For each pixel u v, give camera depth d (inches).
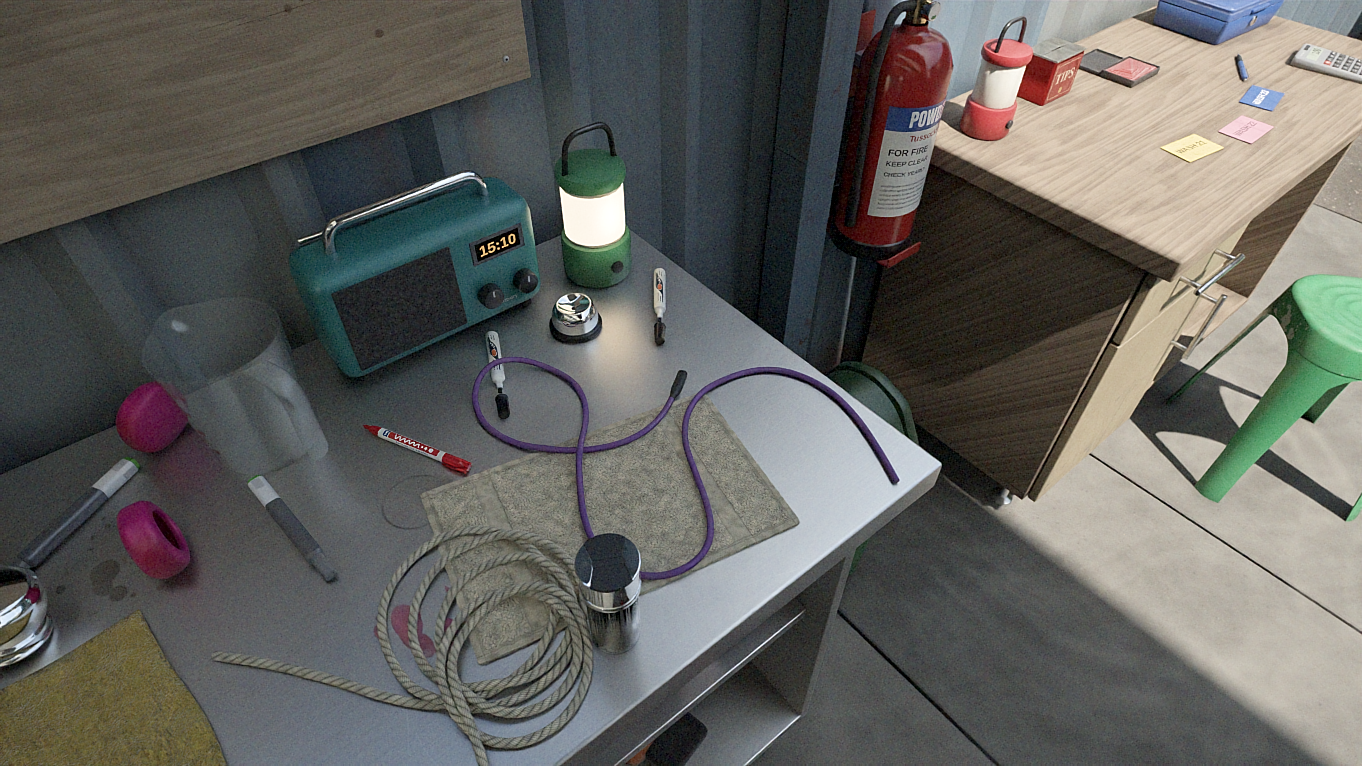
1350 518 70.60
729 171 51.94
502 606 27.43
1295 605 64.91
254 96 29.67
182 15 26.83
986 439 67.36
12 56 24.62
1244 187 52.67
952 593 65.47
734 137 50.40
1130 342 55.42
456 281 34.72
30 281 29.75
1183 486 73.49
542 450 32.21
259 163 31.79
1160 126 58.63
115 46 26.13
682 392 35.02
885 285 68.51
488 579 28.17
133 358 33.02
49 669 25.68
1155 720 58.20
